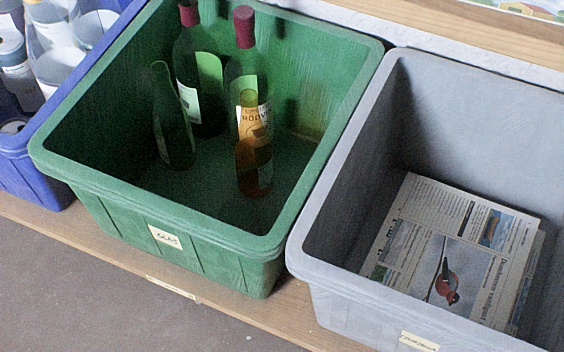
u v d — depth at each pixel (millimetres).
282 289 1037
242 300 1027
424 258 1032
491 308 984
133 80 1049
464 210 1081
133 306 1099
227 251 894
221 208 1117
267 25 1055
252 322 1016
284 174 1155
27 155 921
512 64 953
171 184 1145
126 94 1043
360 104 931
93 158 1015
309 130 1184
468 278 1012
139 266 1062
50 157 885
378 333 913
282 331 998
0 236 1177
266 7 1046
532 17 429
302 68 1087
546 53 423
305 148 1186
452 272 1018
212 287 1040
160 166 1167
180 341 1064
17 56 1108
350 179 934
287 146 1189
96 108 985
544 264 1051
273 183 1144
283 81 1127
